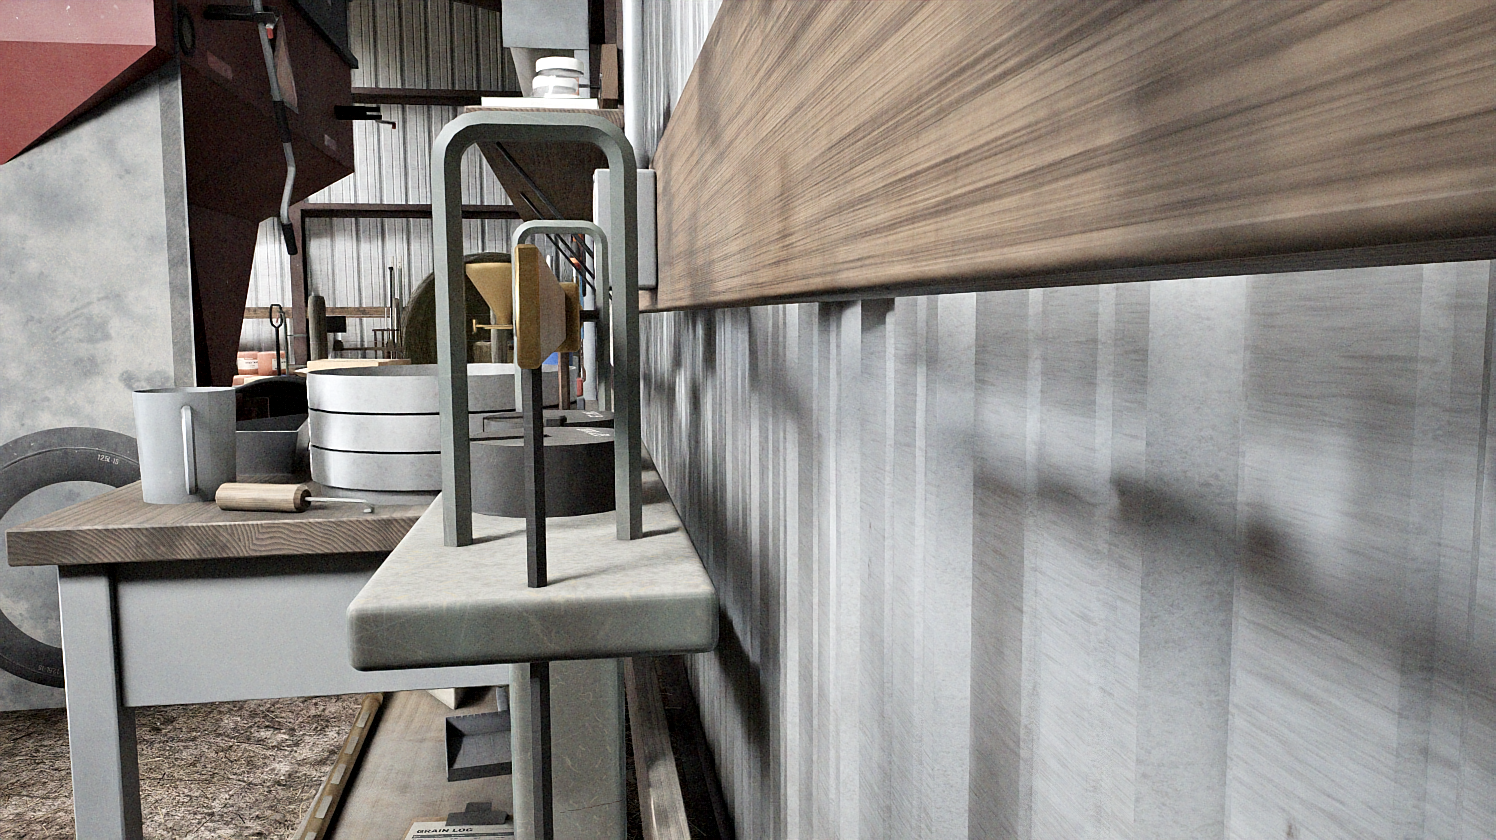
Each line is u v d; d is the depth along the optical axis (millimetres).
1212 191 112
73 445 2893
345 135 4959
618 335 348
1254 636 430
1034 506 647
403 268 13359
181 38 2905
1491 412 315
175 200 2903
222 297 4398
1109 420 554
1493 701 317
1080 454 578
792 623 1440
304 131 4218
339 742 2704
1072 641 592
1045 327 630
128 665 1162
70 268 2875
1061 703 608
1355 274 370
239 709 2937
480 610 284
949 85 191
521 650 287
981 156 177
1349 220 94
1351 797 377
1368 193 90
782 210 351
